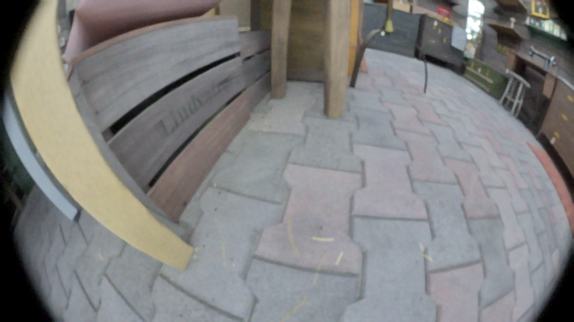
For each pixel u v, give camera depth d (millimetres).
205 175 322
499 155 340
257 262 205
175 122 225
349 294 165
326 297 165
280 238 235
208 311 139
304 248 223
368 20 1819
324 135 427
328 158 364
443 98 712
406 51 1935
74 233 138
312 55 686
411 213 249
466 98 809
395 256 196
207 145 318
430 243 198
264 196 295
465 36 1251
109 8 62
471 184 272
